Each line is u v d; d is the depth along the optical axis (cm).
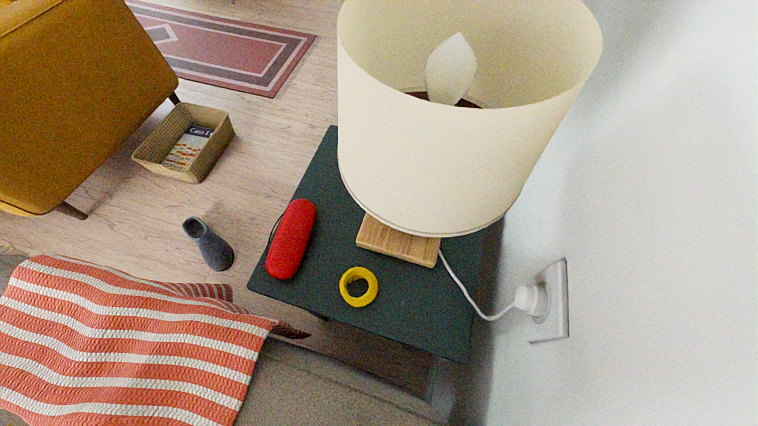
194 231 118.3
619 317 24.3
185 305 46.9
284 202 125.9
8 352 44.3
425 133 21.2
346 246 56.3
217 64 174.1
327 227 58.4
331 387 42.1
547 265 38.0
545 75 30.7
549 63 29.8
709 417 16.8
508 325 45.1
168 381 41.6
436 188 25.7
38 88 96.3
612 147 31.2
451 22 34.6
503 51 34.4
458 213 28.7
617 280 25.5
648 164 25.6
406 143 22.7
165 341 43.1
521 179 27.9
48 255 51.7
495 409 42.3
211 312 46.0
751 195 17.6
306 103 156.7
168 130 136.8
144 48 122.5
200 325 44.1
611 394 23.3
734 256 17.5
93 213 124.7
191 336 43.3
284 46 182.2
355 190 33.6
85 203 127.2
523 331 39.8
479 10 32.5
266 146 141.9
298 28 192.9
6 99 90.5
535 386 33.7
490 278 60.1
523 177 27.9
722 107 20.8
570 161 39.4
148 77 126.7
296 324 101.2
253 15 201.6
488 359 49.6
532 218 46.9
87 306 46.5
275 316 102.6
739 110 19.6
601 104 35.7
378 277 53.2
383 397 42.0
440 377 80.7
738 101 19.9
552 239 38.5
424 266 54.1
